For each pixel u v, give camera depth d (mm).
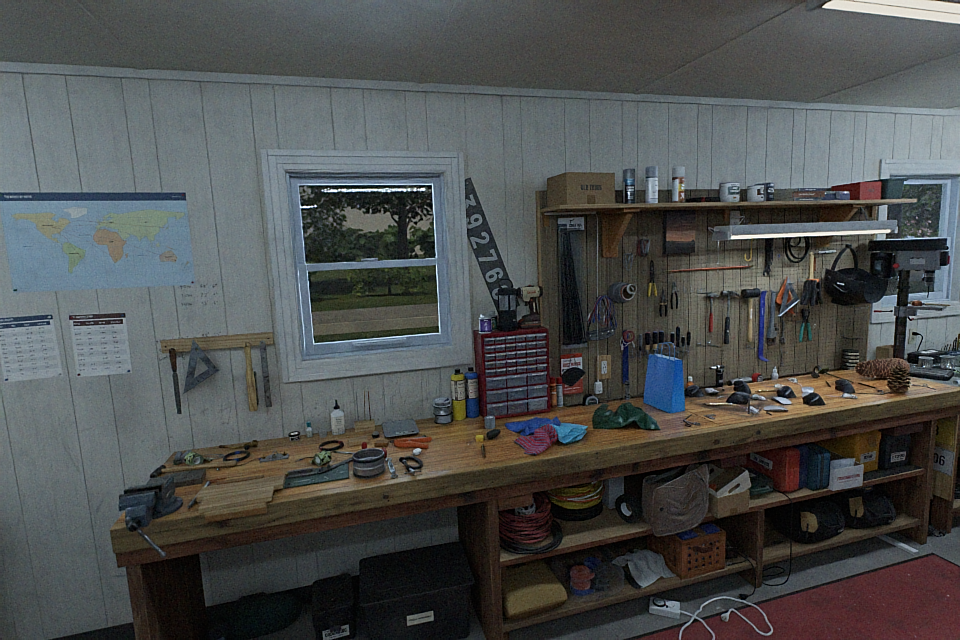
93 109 2180
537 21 1898
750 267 3216
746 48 2253
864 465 2885
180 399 2366
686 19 1933
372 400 2668
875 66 2567
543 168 2779
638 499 2707
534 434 2329
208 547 1851
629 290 2800
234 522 1850
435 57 2195
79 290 2245
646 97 2882
